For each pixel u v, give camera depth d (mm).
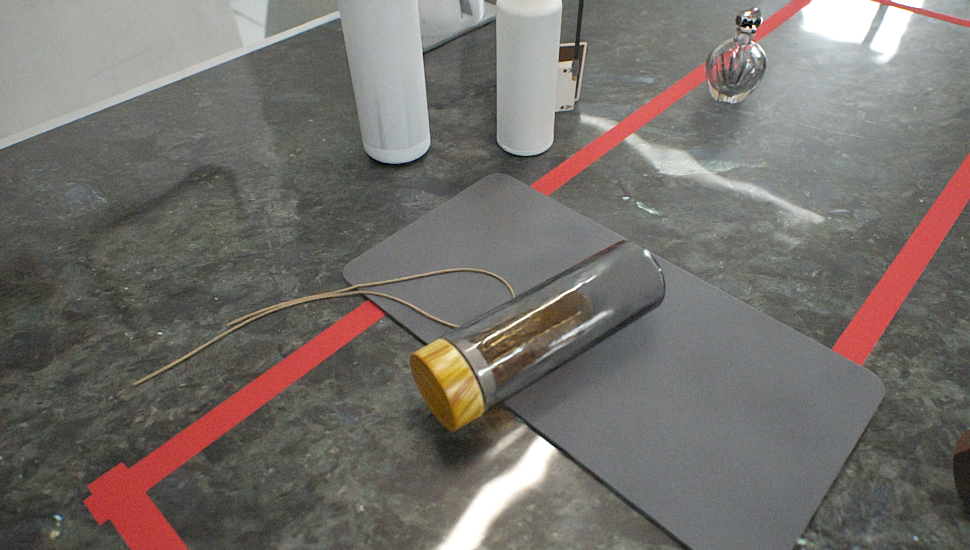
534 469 489
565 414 519
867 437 509
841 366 554
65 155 788
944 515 464
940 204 720
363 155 788
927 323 594
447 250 659
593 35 1030
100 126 835
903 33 1036
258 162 777
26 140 811
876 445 504
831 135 821
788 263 652
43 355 566
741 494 470
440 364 467
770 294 621
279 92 899
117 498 471
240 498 472
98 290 623
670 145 805
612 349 567
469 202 715
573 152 793
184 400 533
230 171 764
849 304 611
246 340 579
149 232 685
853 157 786
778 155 789
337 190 738
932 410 527
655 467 486
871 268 647
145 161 779
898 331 587
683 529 452
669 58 973
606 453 494
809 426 511
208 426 515
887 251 665
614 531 455
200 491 476
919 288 627
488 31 1041
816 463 488
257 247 668
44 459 494
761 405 525
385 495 474
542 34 676
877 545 448
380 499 471
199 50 1670
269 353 568
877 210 713
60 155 788
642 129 831
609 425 512
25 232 685
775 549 442
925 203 722
